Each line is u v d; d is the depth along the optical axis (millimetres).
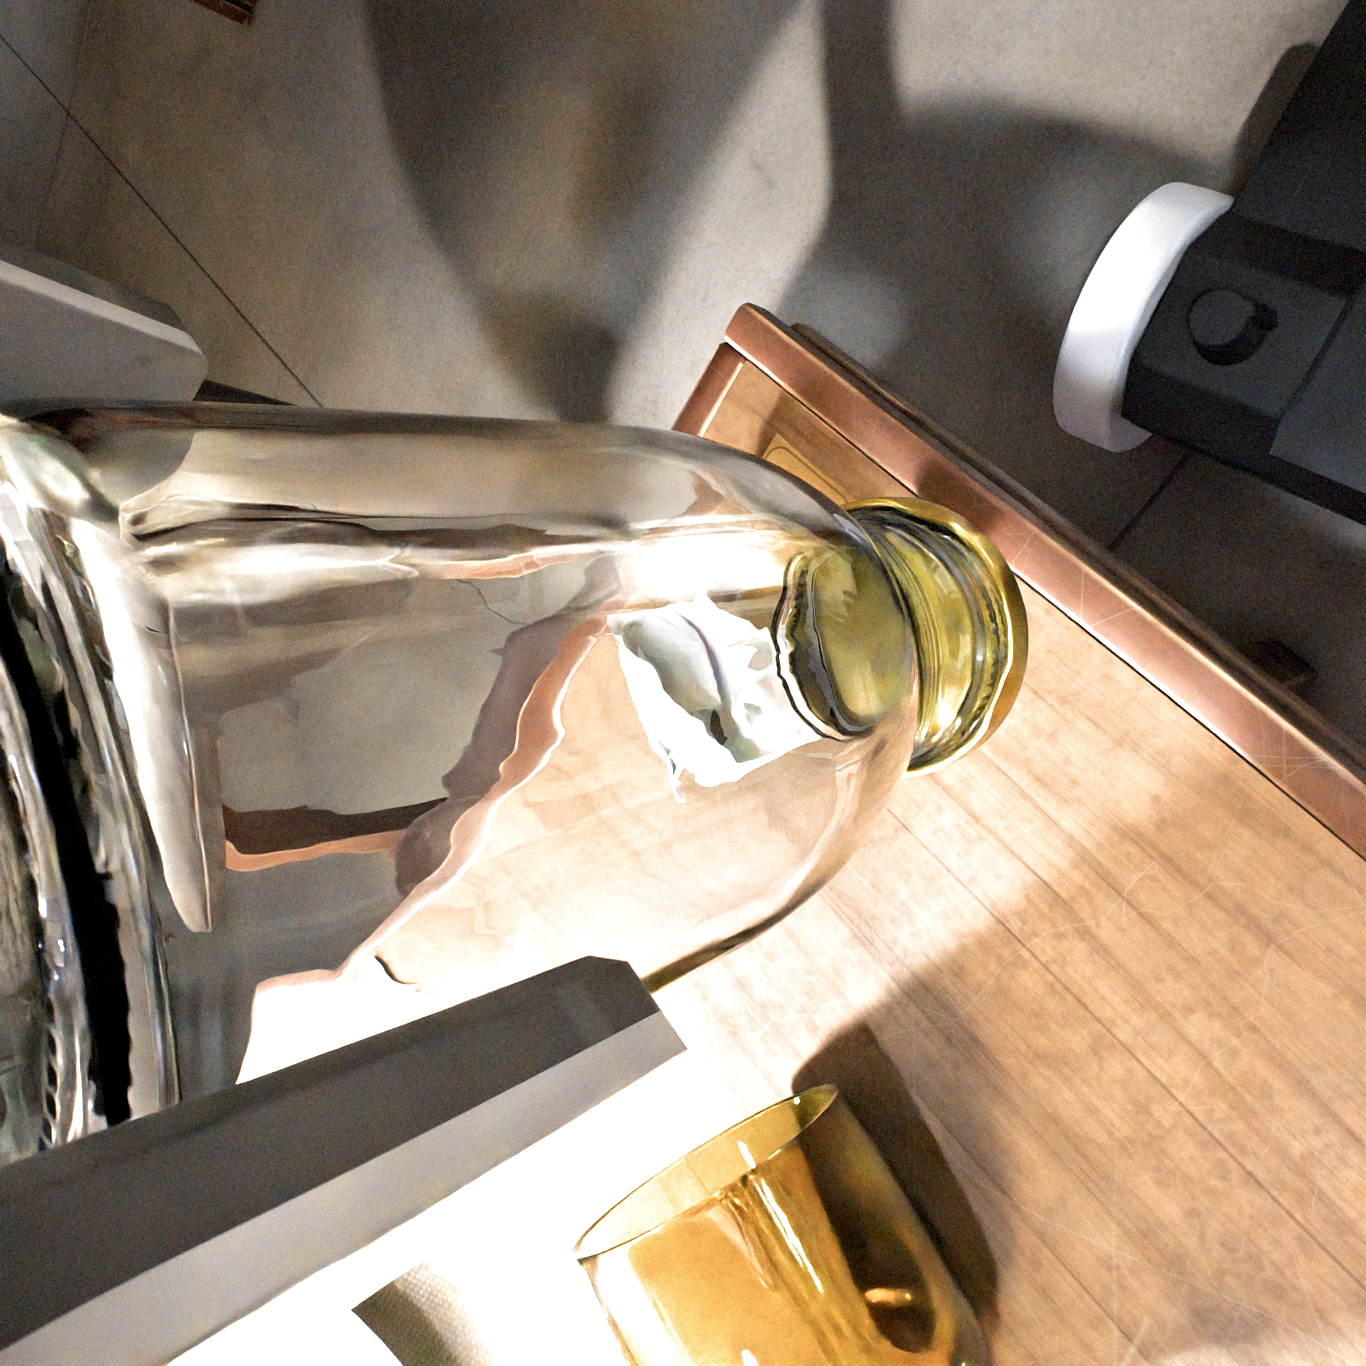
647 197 1262
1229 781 227
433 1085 53
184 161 1908
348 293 1624
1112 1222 246
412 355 1539
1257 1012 225
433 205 1496
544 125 1358
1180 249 741
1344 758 219
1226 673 227
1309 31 845
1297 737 218
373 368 1596
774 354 291
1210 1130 232
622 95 1278
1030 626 251
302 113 1679
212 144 1847
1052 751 249
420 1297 408
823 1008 291
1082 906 247
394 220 1550
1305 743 217
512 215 1401
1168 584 929
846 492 279
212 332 1870
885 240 1078
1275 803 221
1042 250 982
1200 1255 234
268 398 541
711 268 1210
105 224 2106
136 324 89
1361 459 675
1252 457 720
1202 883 231
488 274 1434
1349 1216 216
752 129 1168
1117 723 240
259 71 1750
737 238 1187
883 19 1066
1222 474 899
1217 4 882
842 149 1102
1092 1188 248
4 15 2328
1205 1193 233
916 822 271
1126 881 241
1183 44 898
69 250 2211
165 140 1948
